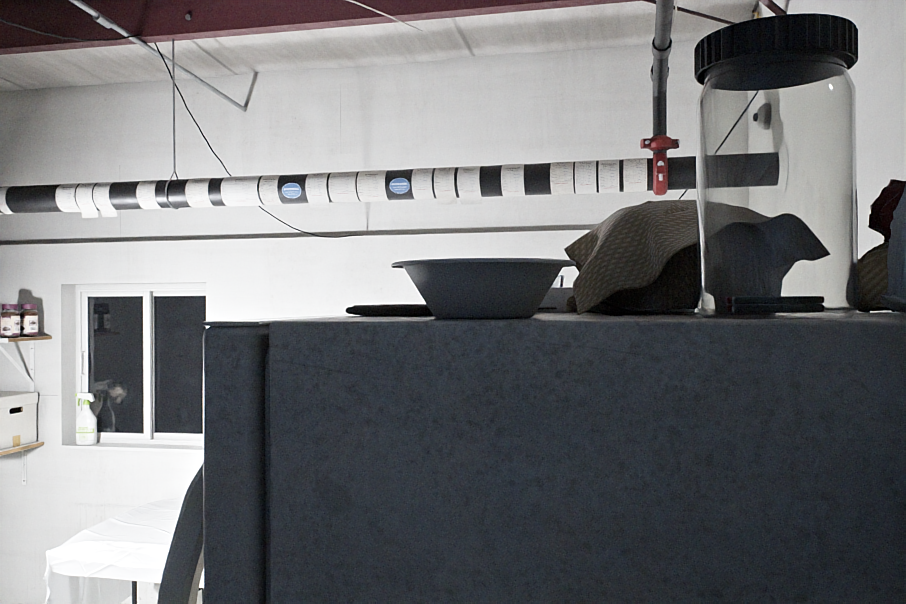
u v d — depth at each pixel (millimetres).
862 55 1757
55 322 4178
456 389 576
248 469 612
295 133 3965
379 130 3870
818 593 523
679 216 729
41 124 4281
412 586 583
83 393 4185
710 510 538
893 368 514
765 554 530
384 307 756
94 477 4125
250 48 3700
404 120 3843
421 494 582
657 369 546
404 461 585
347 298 3829
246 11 3053
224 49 3720
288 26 3033
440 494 579
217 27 3079
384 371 588
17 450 4009
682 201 781
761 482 531
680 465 542
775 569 529
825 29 552
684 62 3561
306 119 3953
